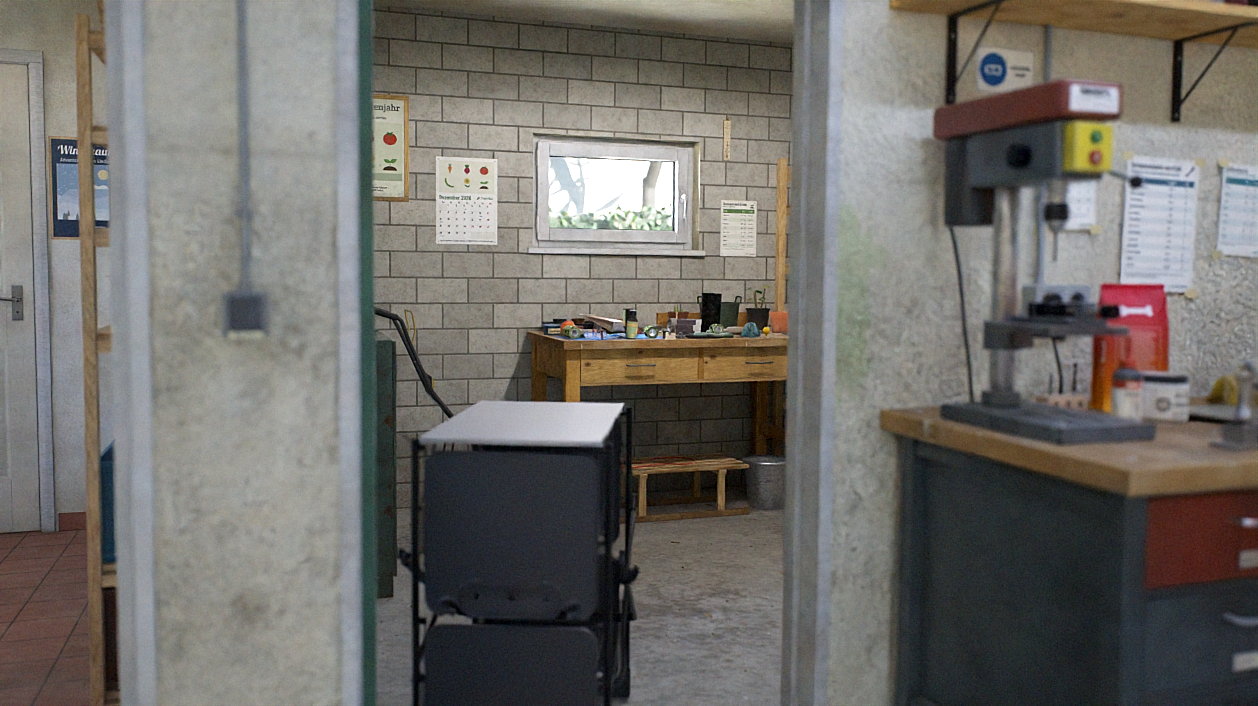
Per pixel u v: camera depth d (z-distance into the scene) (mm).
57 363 4495
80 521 4558
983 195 1982
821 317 2060
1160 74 2300
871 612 2136
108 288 4543
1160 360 2080
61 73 4429
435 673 2262
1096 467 1549
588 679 2240
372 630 1949
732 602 3664
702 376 4785
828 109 2026
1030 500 1776
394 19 4872
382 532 3652
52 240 4458
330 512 1763
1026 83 2172
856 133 2054
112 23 1739
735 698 2844
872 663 2147
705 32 5328
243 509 1713
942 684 2017
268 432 1721
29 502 4496
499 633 2246
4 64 4358
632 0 4707
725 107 5462
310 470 1747
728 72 5454
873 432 2114
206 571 1704
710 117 5437
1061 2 1987
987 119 1885
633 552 4295
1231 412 1680
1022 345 1903
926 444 2017
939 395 2162
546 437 2239
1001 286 1929
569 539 2223
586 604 2229
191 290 1668
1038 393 2246
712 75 5425
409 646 3207
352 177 1736
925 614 2067
